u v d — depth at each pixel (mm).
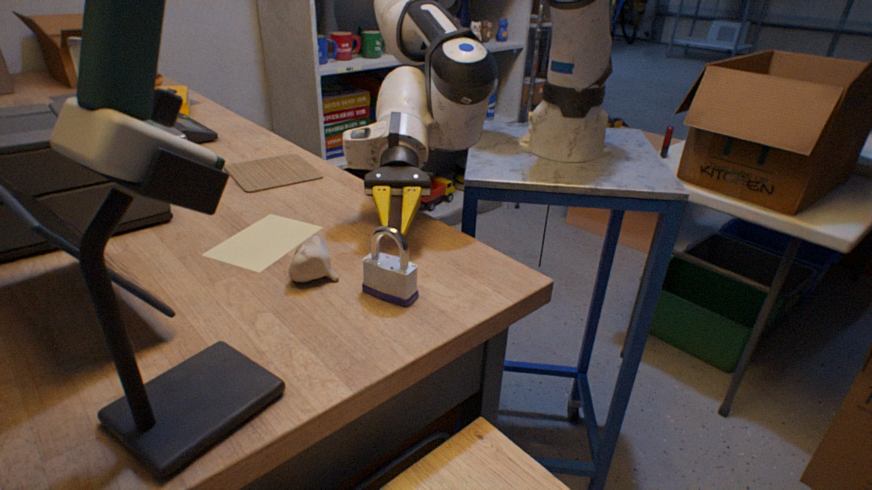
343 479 661
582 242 2756
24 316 647
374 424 659
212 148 1174
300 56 1985
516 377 1878
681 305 1957
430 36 827
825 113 1219
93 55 352
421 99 852
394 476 866
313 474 617
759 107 1311
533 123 1083
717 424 1722
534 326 2133
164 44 1959
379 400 584
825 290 2429
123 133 356
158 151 370
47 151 721
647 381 1882
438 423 874
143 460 460
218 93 2153
